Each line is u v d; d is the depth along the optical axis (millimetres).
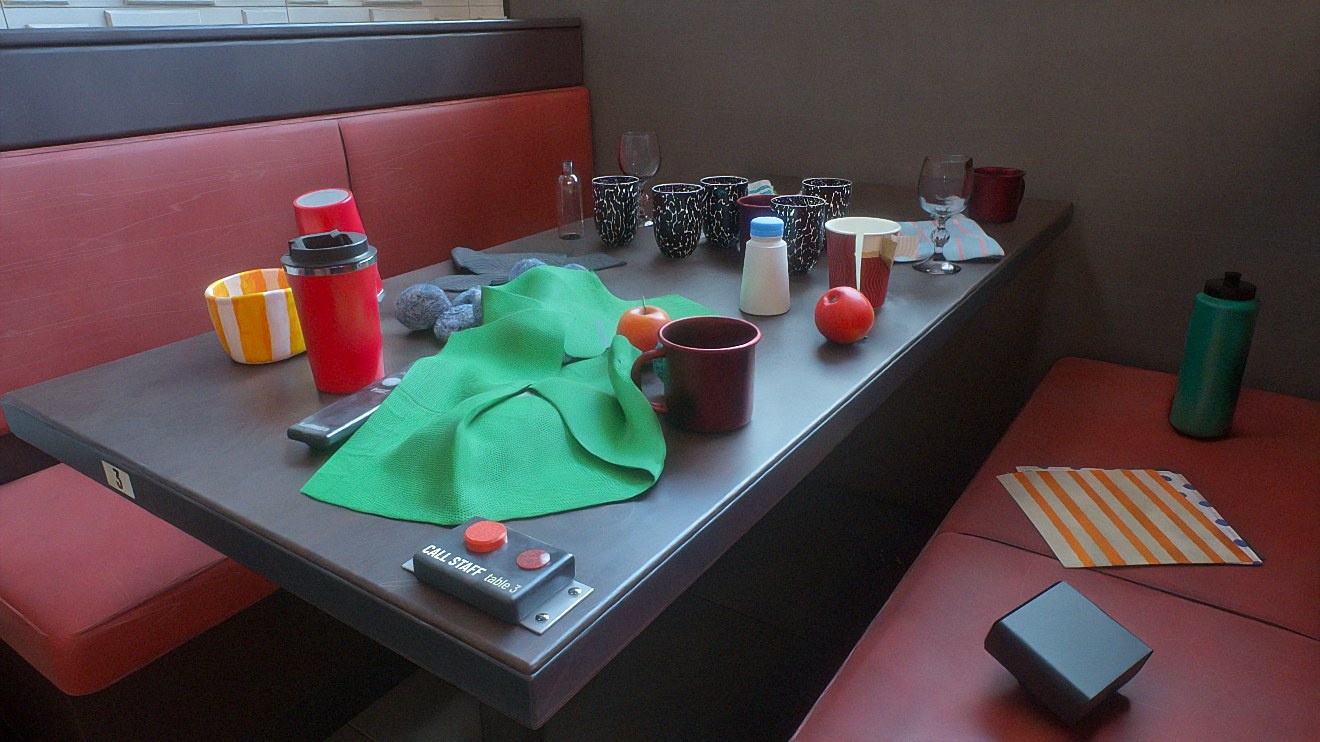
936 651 893
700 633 1615
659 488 655
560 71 2056
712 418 729
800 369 868
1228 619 932
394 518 622
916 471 1965
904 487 1996
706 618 1655
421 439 680
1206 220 1488
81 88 1245
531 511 622
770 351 915
